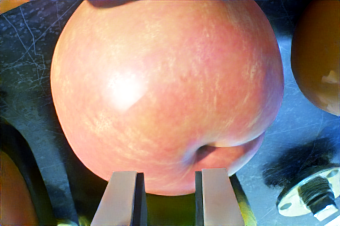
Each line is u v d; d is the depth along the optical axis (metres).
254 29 0.230
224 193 0.183
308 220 0.519
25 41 0.271
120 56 0.221
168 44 0.217
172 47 0.217
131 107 0.220
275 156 0.419
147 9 0.223
